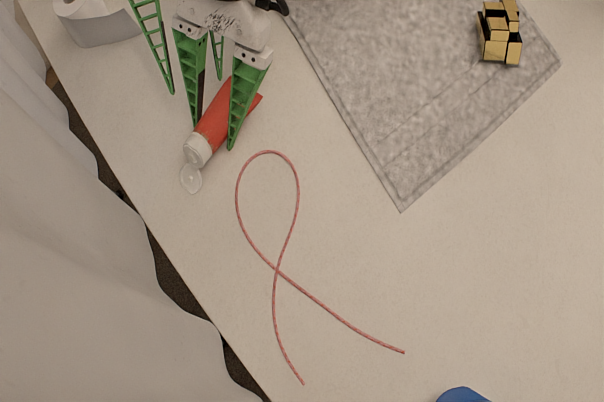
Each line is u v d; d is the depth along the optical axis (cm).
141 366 28.1
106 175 155.5
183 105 63.2
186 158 61.3
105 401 19.3
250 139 61.6
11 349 14.8
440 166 59.3
